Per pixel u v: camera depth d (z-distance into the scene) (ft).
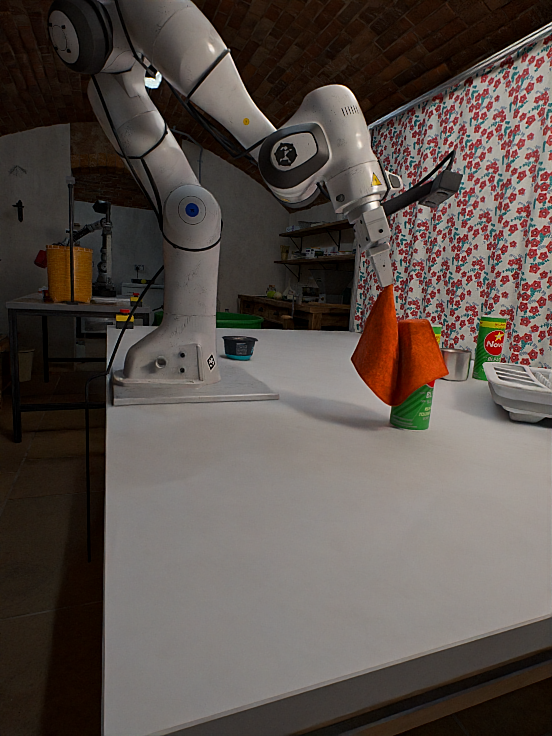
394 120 6.767
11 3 7.077
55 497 6.373
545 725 3.437
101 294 10.545
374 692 0.900
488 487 1.768
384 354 2.329
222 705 0.789
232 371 3.491
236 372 3.463
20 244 13.146
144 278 23.859
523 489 1.771
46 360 12.642
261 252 15.869
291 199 2.500
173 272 2.853
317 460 1.927
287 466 1.842
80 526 5.692
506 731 3.369
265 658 0.893
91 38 2.243
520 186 4.694
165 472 1.710
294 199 2.503
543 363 4.442
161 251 23.911
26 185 12.920
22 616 4.179
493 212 5.063
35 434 8.757
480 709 3.534
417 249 6.238
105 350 18.621
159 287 22.032
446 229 5.739
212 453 1.927
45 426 9.206
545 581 1.199
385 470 1.868
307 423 2.435
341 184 2.220
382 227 2.136
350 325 7.751
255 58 8.589
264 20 7.413
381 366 2.322
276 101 9.908
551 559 1.303
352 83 8.177
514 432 2.522
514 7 5.439
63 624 4.104
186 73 2.222
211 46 2.192
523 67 4.640
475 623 1.027
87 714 3.287
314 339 6.287
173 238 2.700
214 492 1.575
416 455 2.064
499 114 4.968
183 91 2.315
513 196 4.760
